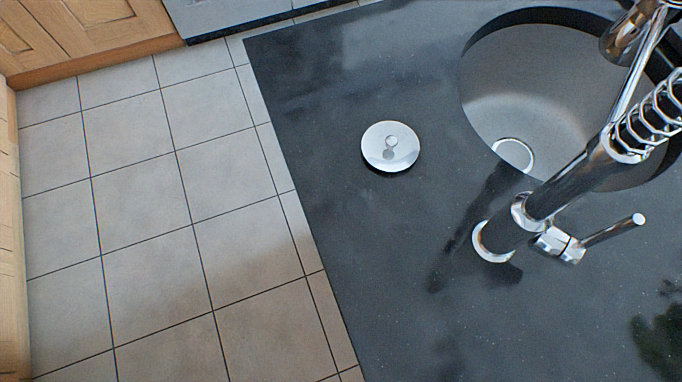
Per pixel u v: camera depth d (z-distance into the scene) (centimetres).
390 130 50.5
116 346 125.2
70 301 130.6
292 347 125.2
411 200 47.4
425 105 52.9
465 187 48.1
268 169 150.5
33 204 144.3
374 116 52.2
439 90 53.9
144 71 169.1
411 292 43.0
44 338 126.0
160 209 143.8
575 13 60.8
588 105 70.5
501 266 44.2
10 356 108.2
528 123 75.4
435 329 41.5
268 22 178.2
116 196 145.8
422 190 47.9
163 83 166.6
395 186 48.1
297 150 50.1
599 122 69.5
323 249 44.9
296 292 132.0
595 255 44.8
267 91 53.7
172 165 151.0
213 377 121.7
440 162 49.5
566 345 40.9
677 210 47.0
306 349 125.0
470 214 46.7
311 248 138.1
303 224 141.7
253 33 177.9
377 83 54.4
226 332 126.9
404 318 41.9
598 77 66.7
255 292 132.0
